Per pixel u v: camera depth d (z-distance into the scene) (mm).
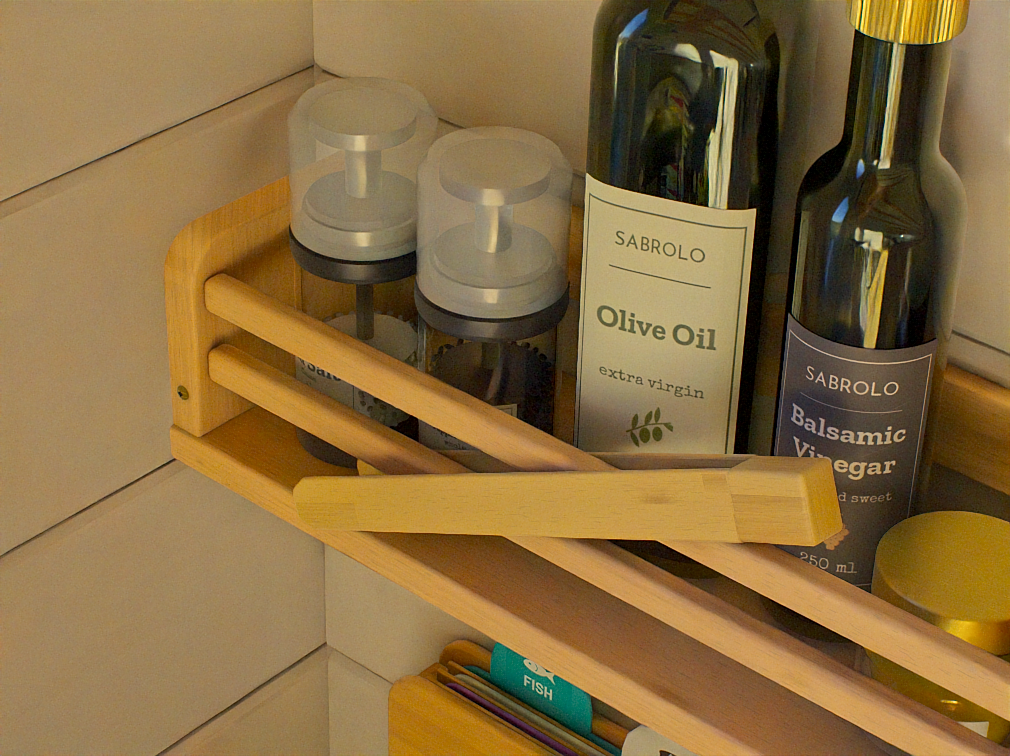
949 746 634
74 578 887
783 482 635
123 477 887
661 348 702
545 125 812
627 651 717
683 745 699
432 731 933
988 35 677
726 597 741
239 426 817
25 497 849
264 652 1002
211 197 867
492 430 709
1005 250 703
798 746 681
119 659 927
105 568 899
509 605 735
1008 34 672
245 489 800
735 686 704
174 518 920
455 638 968
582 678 718
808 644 722
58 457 855
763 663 670
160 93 825
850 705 653
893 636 631
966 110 692
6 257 798
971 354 729
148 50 812
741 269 681
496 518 708
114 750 947
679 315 693
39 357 828
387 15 844
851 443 677
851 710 653
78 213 817
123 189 830
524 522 701
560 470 695
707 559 668
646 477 667
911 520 680
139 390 876
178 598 942
